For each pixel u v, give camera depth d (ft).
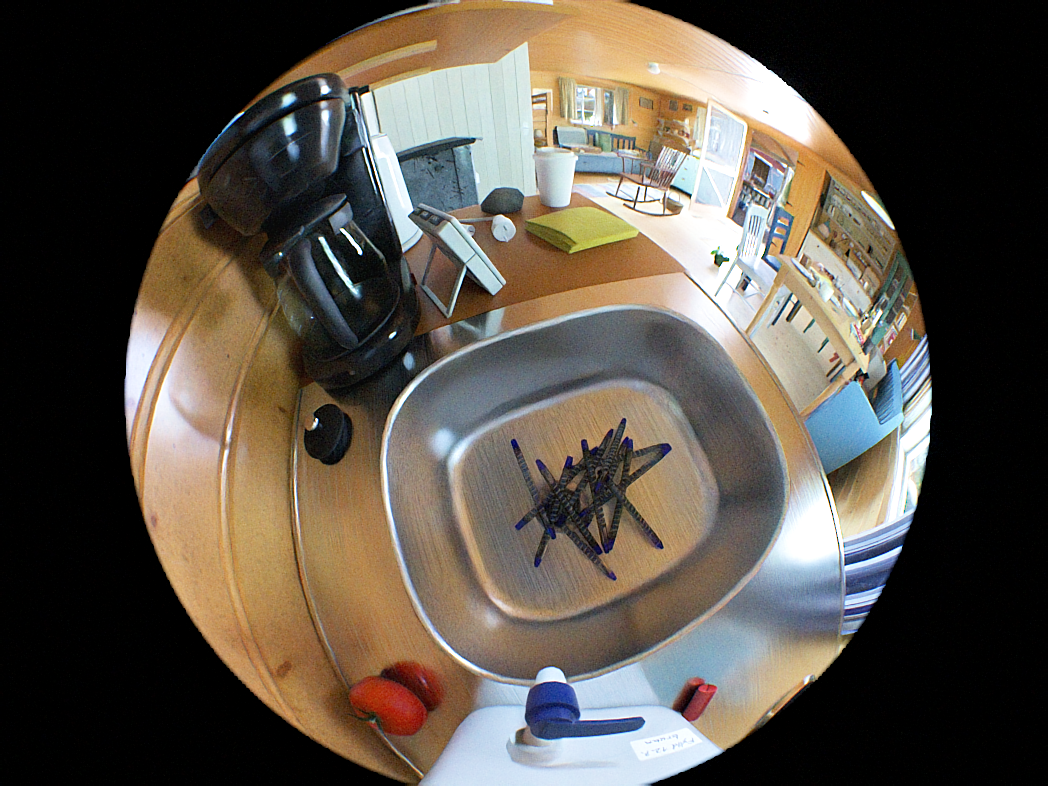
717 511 0.921
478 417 1.202
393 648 0.404
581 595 0.862
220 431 0.360
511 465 1.174
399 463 0.776
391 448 0.746
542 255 1.166
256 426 0.546
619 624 0.621
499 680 0.375
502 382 1.104
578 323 0.982
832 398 2.443
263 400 0.612
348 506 0.620
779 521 0.509
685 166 8.910
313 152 0.258
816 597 0.268
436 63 0.638
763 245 8.077
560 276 1.069
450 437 1.137
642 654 0.391
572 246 1.122
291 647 0.227
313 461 0.690
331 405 0.753
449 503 1.050
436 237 0.741
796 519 0.481
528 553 0.975
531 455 1.194
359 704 0.173
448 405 1.023
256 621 0.178
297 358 0.894
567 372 1.215
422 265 1.202
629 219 7.689
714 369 0.914
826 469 2.482
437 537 0.829
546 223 1.237
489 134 3.813
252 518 0.393
